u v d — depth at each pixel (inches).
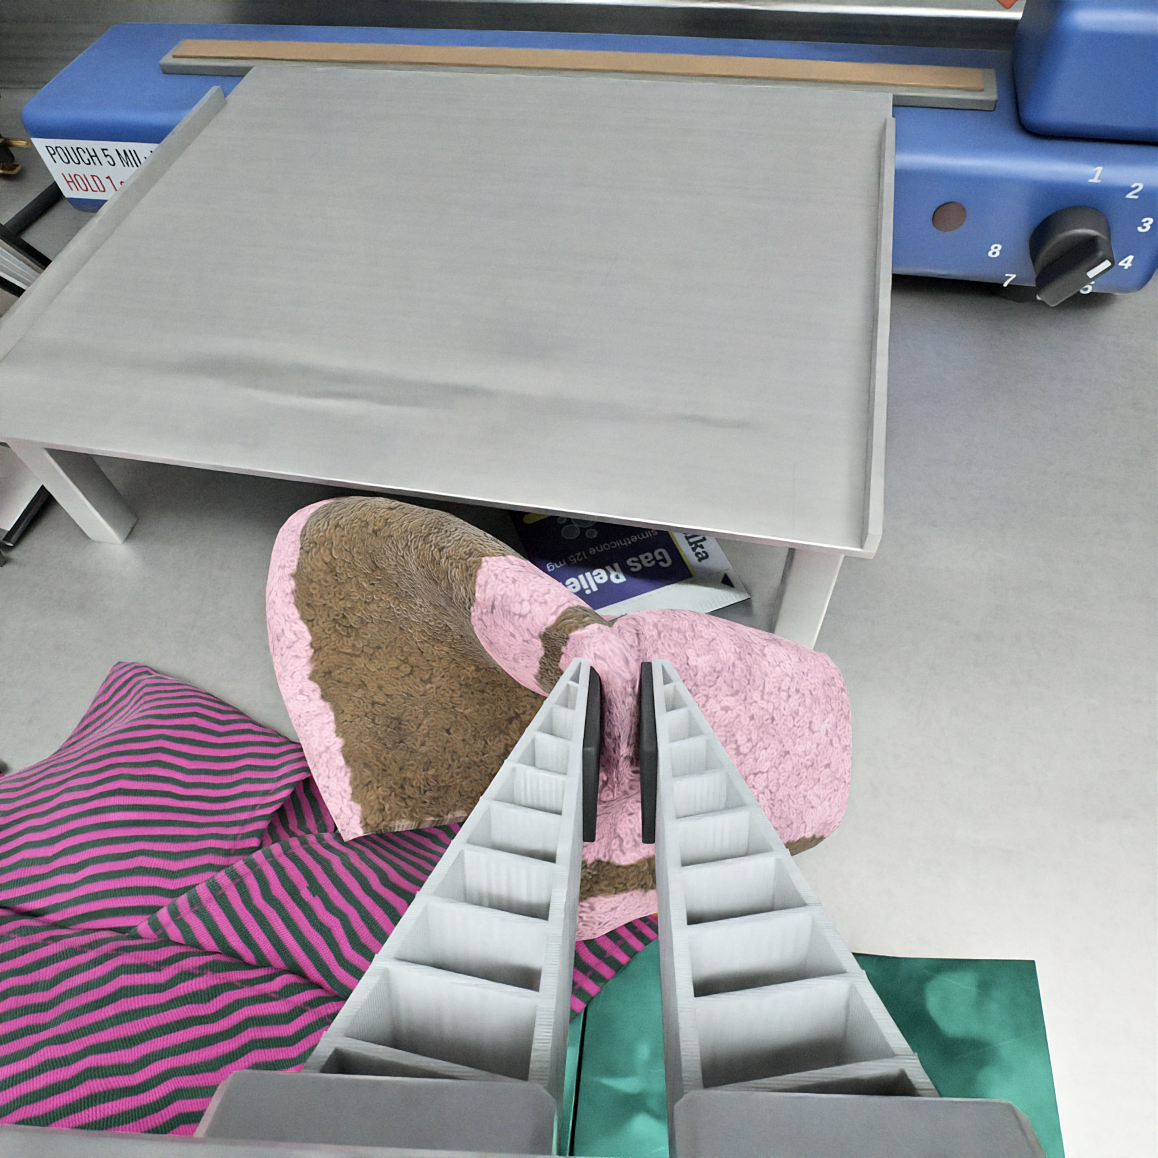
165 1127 5.93
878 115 10.92
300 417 8.41
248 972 6.63
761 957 3.52
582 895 6.28
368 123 11.60
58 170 13.81
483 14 15.08
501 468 7.86
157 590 10.38
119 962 6.48
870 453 7.44
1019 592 9.61
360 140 11.35
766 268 9.28
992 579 9.73
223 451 8.22
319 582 8.10
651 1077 6.40
